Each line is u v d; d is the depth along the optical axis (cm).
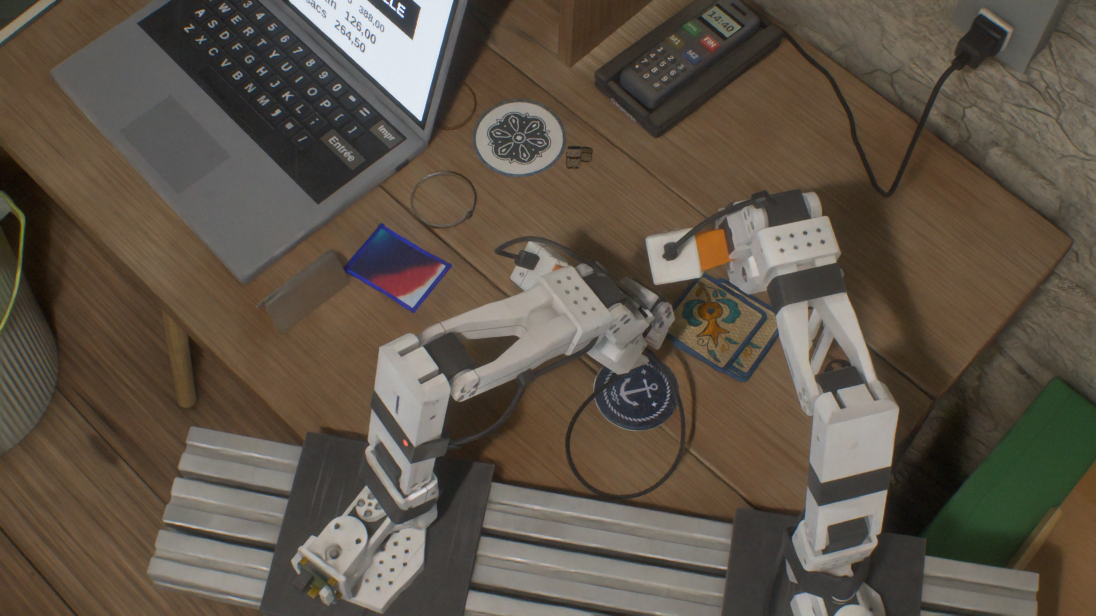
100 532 199.7
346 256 134.1
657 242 106.4
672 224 136.7
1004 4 117.9
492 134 140.7
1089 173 131.0
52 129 140.1
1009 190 141.1
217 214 134.0
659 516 118.7
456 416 126.9
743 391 128.8
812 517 102.5
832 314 100.1
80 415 208.2
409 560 114.2
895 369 130.7
